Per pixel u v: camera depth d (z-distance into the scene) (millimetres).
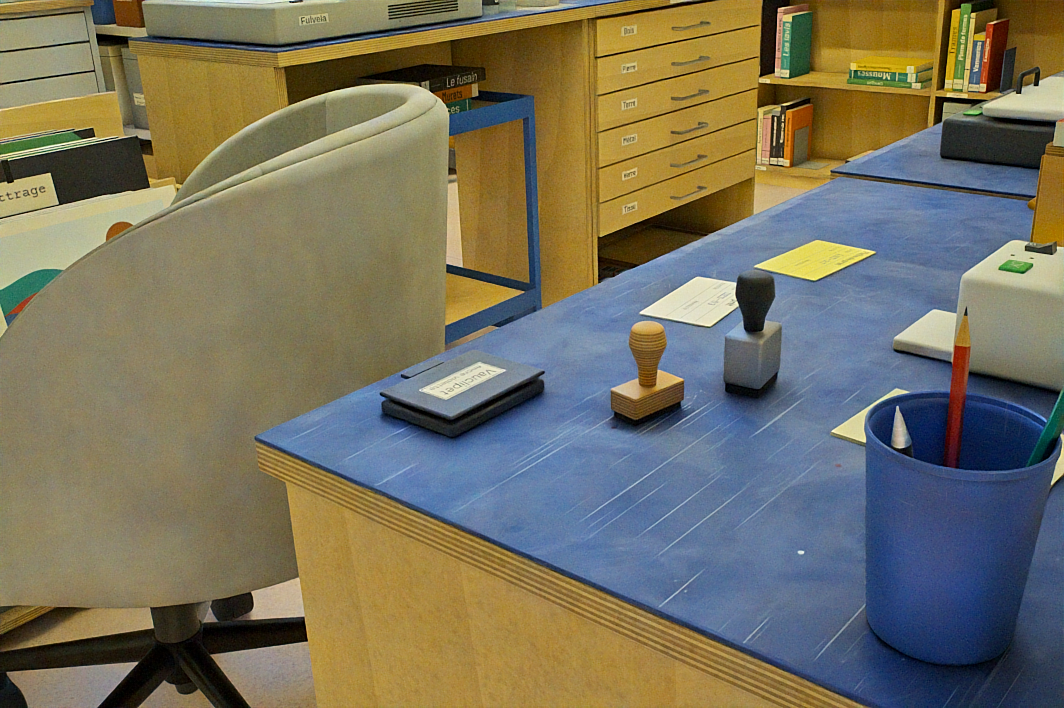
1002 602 549
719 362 943
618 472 768
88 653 1582
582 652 675
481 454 801
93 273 1040
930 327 969
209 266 1062
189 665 1511
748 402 867
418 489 756
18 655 1618
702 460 780
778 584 637
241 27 2074
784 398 871
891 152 1675
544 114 2829
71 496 1102
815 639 589
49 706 1713
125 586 1138
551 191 2895
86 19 3595
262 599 1960
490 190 3037
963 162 1597
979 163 1588
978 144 1580
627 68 2830
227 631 1574
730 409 856
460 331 2613
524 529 703
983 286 869
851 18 4441
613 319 1049
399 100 1354
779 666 573
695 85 3093
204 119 2207
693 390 891
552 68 2766
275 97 2038
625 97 2852
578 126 2770
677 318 1039
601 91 2768
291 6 2028
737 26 3196
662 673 634
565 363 953
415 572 763
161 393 1083
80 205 1919
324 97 1496
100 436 1085
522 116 2616
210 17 2126
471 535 707
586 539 689
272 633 1605
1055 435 536
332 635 864
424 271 1255
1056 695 541
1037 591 621
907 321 1017
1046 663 564
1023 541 535
